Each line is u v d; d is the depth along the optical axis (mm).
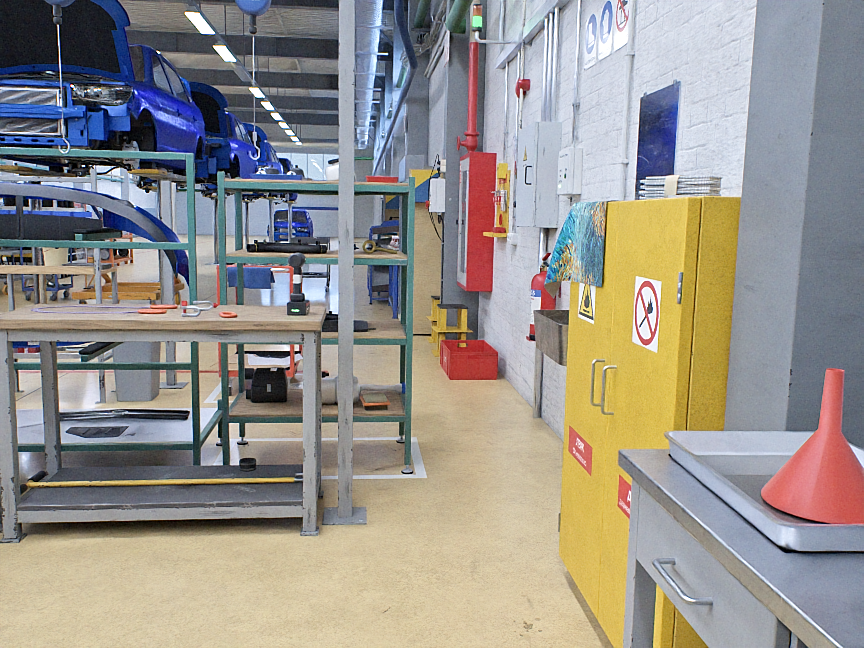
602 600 2239
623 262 2077
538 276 4415
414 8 12802
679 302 1707
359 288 13529
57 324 2822
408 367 3727
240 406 3835
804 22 1431
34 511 2932
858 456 1237
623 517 2066
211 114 12583
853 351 1476
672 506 1116
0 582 2621
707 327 1720
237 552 2877
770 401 1535
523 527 3161
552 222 4529
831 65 1395
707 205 1682
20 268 4905
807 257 1441
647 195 2362
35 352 5048
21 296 11211
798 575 879
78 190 3606
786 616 822
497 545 2982
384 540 3007
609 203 2196
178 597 2535
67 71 7439
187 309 3182
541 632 2363
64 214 4908
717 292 1711
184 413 4039
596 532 2297
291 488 3157
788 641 871
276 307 3312
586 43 3986
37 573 2689
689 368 1732
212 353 6954
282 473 3338
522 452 4177
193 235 3425
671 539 1149
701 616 1050
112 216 3752
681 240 1706
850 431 1498
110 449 3521
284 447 4183
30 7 7062
